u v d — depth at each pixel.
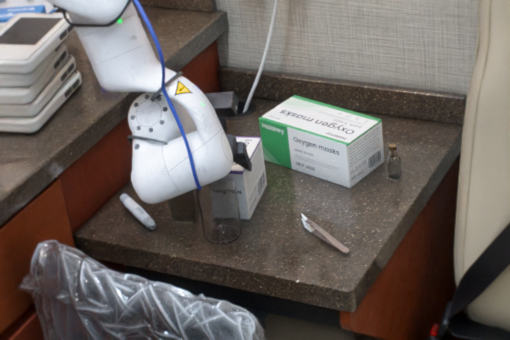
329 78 2.223
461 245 1.945
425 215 2.024
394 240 1.869
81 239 1.946
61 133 1.889
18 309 1.824
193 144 1.592
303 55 2.230
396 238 1.876
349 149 1.951
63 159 1.855
